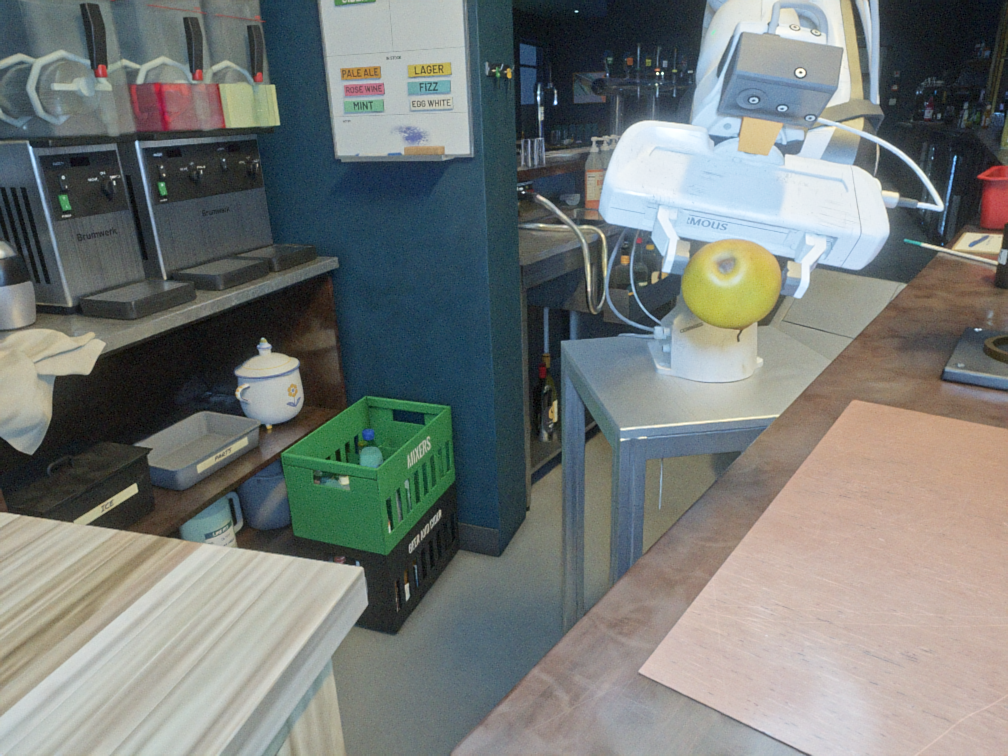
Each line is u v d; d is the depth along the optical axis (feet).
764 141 1.668
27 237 4.886
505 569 7.191
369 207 6.546
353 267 6.832
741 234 1.712
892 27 35.326
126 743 1.671
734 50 1.565
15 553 2.431
